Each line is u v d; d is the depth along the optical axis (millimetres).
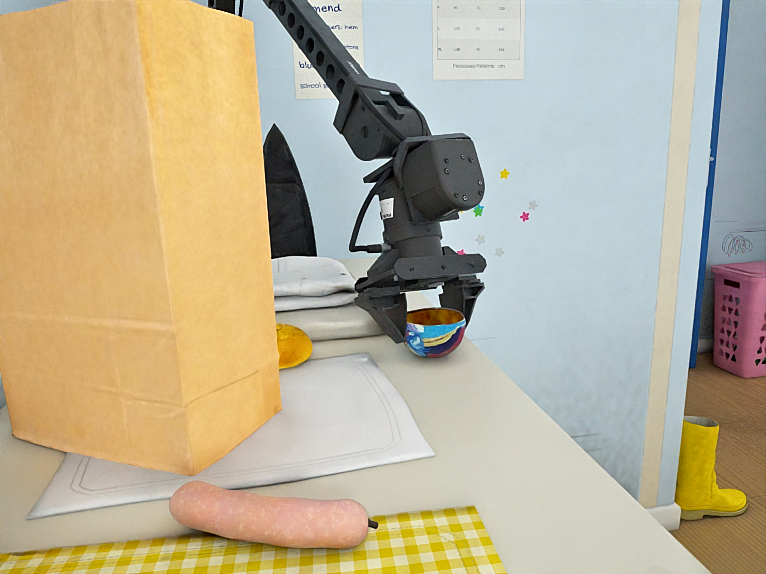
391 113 571
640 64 1266
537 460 371
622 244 1357
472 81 1210
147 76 306
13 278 385
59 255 363
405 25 1161
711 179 2515
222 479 356
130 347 357
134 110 312
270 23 1116
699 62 1289
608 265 1363
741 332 2565
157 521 319
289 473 361
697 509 1599
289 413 450
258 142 404
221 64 363
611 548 285
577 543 290
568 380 1414
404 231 559
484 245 1296
